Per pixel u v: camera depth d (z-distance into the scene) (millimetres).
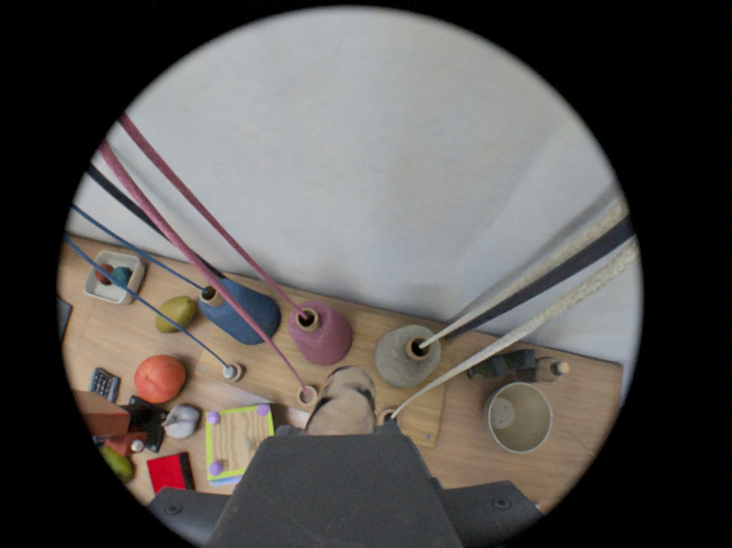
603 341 336
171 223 353
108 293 517
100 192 304
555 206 152
